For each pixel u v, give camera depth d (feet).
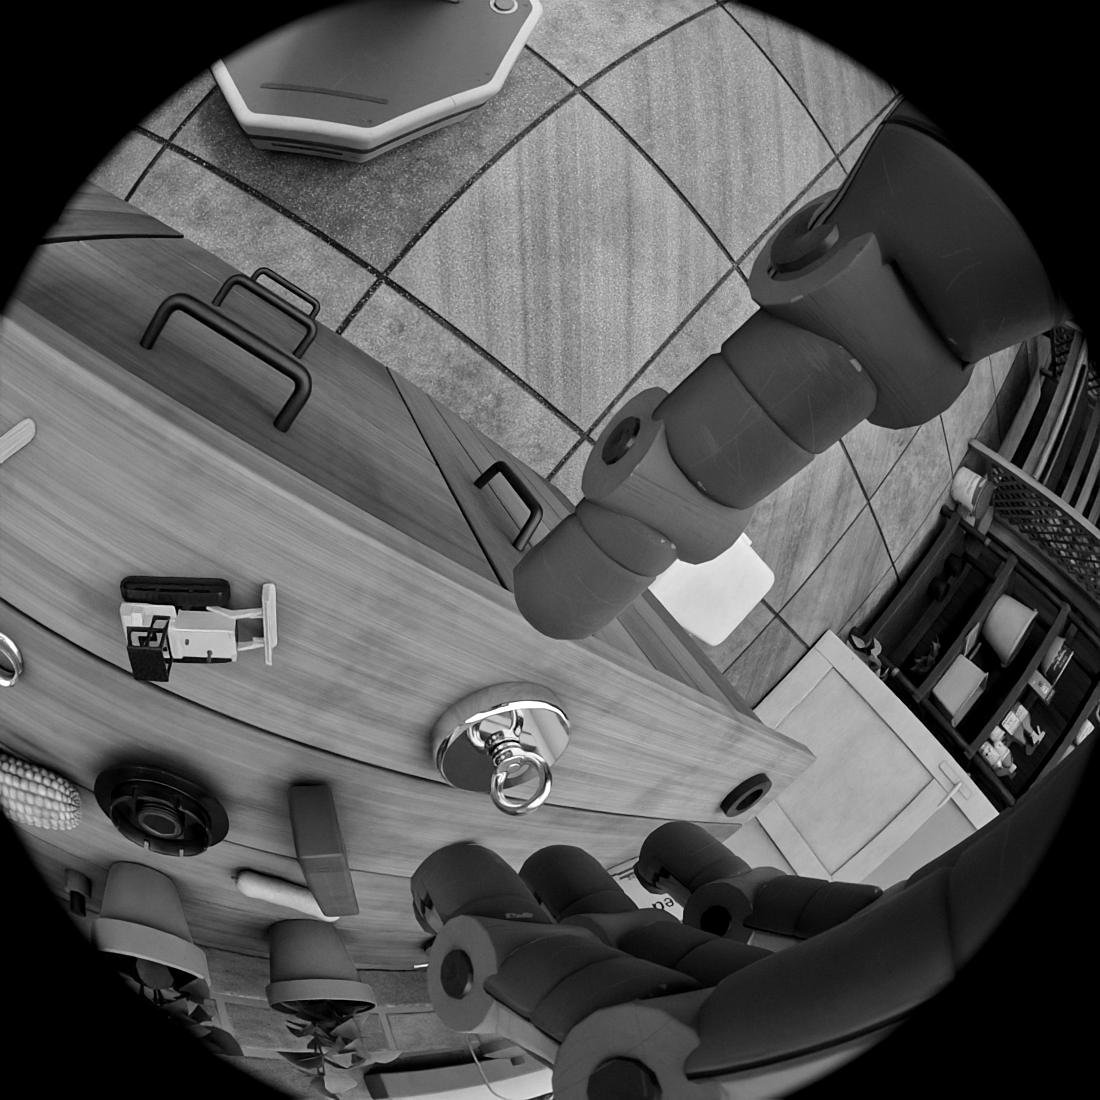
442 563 0.919
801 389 0.168
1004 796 4.695
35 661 0.620
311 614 0.813
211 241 2.451
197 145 1.990
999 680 6.927
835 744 6.591
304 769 0.989
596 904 0.224
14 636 0.578
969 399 6.214
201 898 1.145
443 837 1.299
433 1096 1.425
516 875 0.207
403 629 0.895
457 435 2.793
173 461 0.603
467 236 3.104
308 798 0.948
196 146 1.991
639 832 1.728
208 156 2.082
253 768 0.939
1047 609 6.512
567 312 3.650
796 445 0.187
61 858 0.864
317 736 0.953
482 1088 1.605
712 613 4.226
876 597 7.757
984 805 4.417
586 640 1.144
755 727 1.670
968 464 7.130
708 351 4.227
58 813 0.656
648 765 1.453
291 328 2.077
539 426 4.079
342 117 1.774
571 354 3.844
